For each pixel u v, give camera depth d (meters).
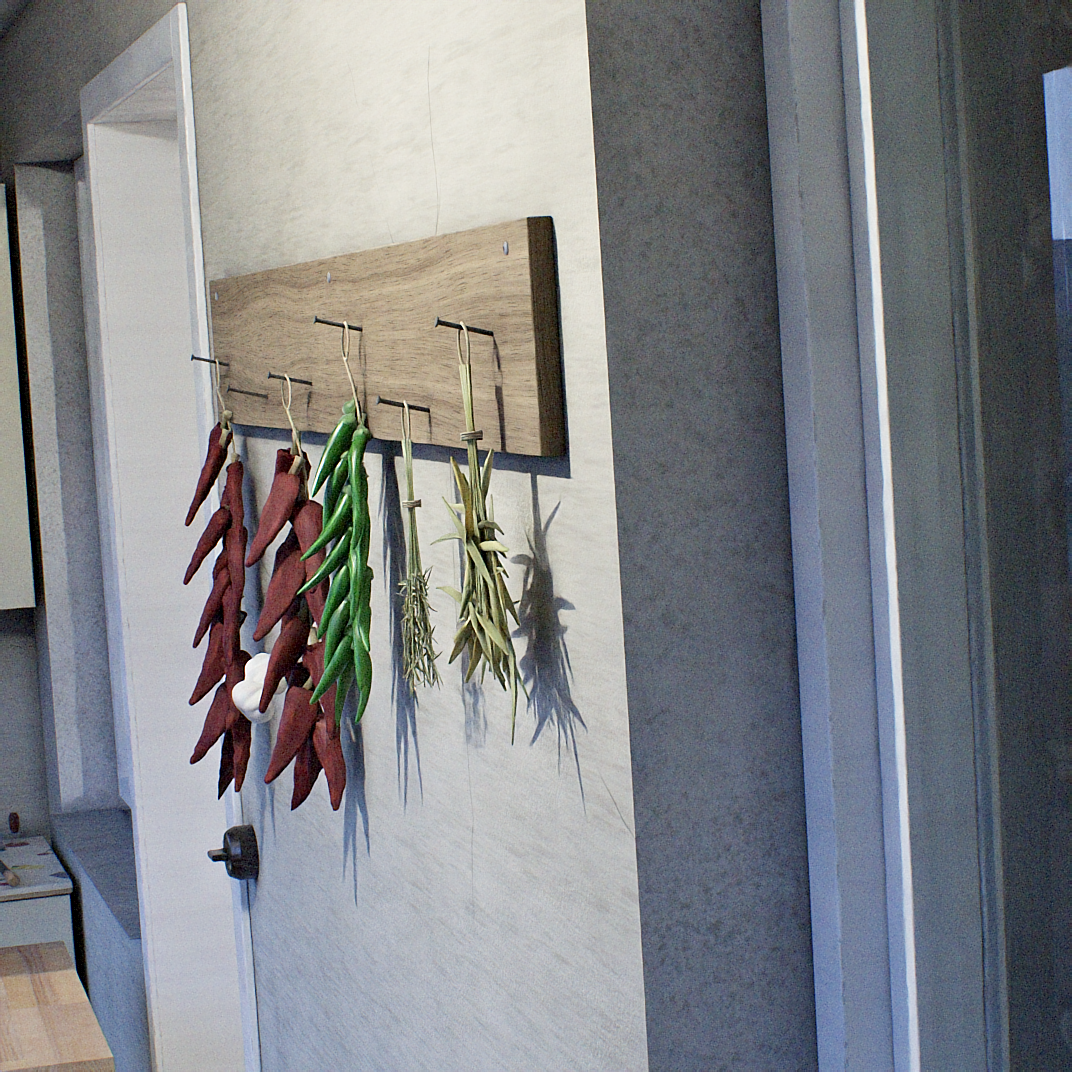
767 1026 1.751
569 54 1.716
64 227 5.318
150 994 4.138
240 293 2.829
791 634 1.741
